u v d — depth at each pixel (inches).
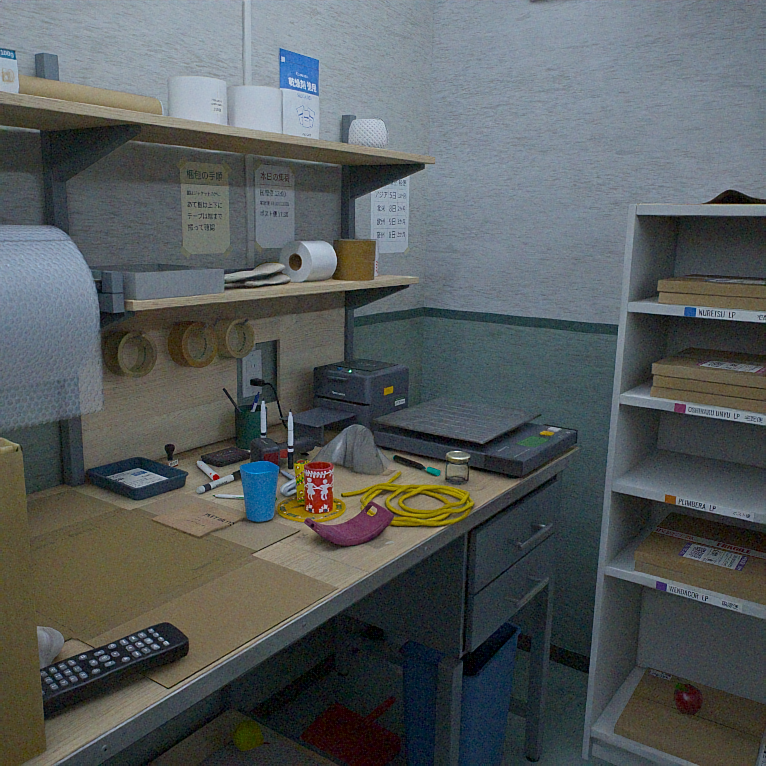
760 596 71.07
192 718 79.39
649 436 85.65
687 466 82.26
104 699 34.84
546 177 92.16
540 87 90.83
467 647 64.12
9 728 29.90
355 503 59.69
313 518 55.86
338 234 87.99
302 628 42.84
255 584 45.85
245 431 72.60
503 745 81.94
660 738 79.45
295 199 81.32
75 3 58.41
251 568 47.95
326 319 86.34
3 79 43.59
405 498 60.64
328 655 97.99
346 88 85.61
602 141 87.63
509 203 95.47
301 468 57.98
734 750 77.85
